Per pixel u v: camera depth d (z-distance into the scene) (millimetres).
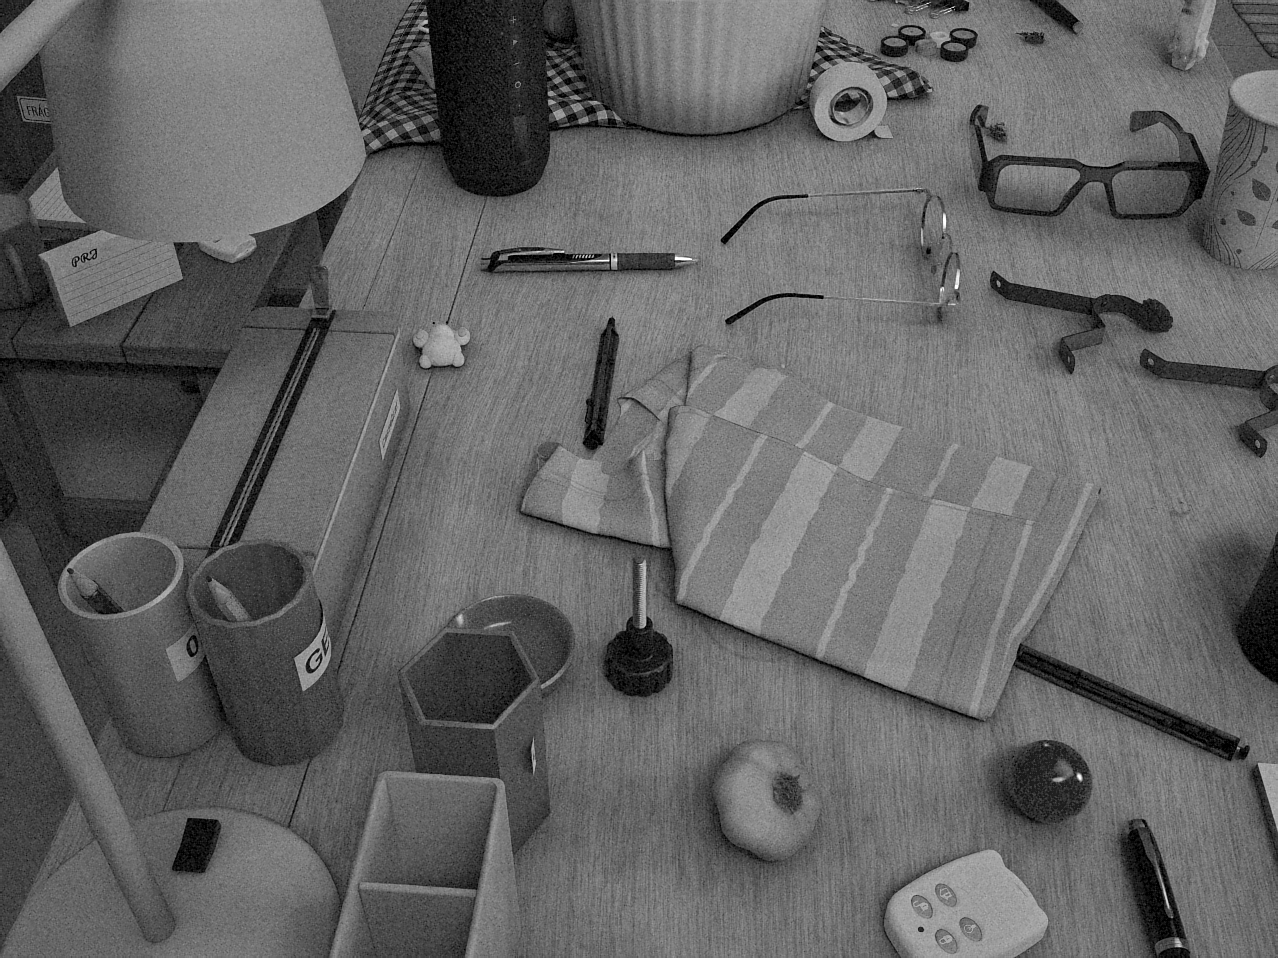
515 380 803
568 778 592
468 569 687
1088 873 557
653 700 624
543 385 799
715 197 959
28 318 1366
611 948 533
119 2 442
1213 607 667
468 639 536
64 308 1339
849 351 824
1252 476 738
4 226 1390
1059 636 653
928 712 619
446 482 736
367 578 683
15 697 1573
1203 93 1077
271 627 538
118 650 548
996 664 629
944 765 597
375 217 940
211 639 542
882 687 630
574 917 543
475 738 503
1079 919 541
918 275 885
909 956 520
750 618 648
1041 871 558
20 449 1482
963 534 698
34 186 1561
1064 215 940
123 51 445
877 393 793
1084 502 712
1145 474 740
